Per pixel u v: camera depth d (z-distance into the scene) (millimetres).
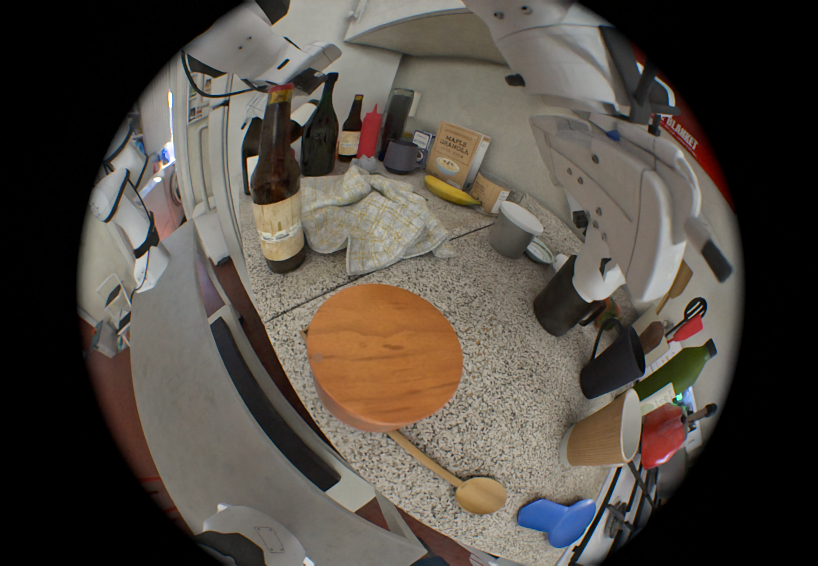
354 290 166
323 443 612
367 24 134
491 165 505
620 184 50
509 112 363
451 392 131
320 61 147
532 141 373
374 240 294
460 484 127
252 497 99
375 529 138
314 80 153
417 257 318
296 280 241
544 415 194
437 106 503
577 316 237
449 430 173
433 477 136
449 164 516
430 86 462
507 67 250
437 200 466
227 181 407
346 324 142
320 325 134
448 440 165
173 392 134
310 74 141
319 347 123
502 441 169
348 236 249
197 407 157
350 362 124
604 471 106
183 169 486
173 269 283
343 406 103
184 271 299
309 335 126
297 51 79
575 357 266
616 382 158
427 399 123
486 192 445
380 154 561
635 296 61
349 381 115
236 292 1103
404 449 153
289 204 177
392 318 160
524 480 132
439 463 147
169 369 155
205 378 202
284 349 185
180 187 553
